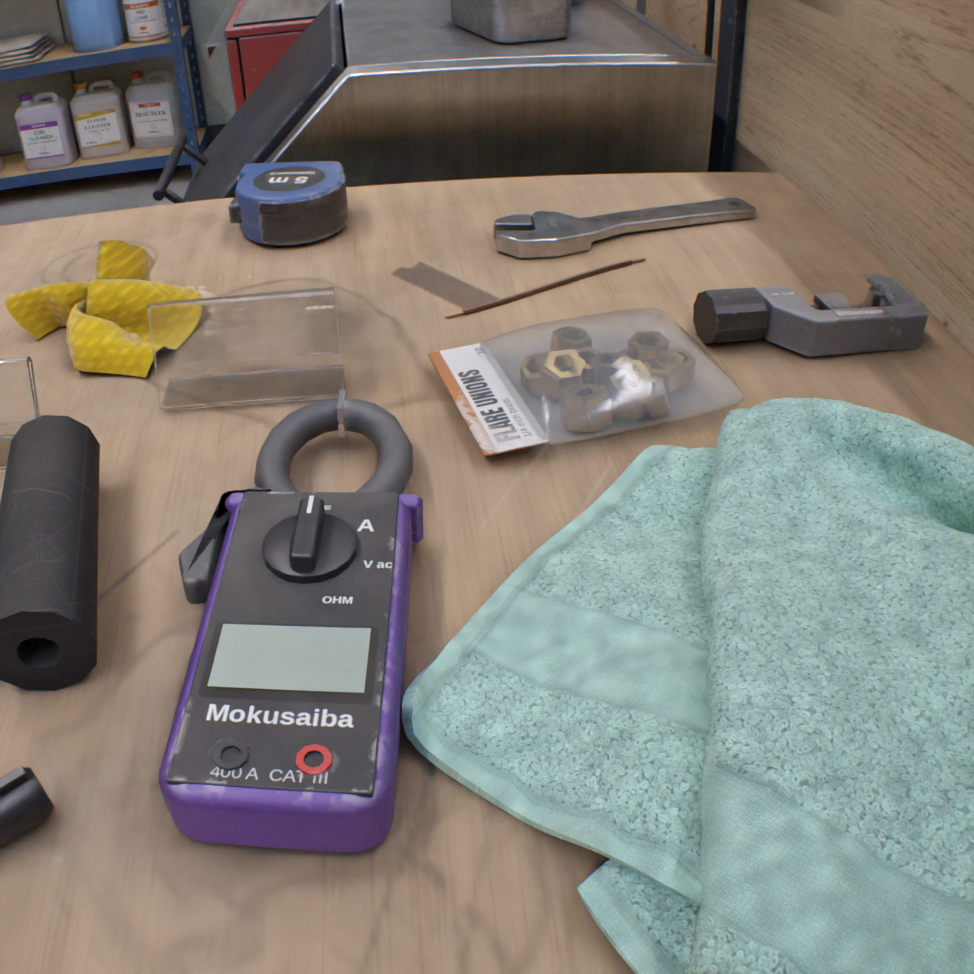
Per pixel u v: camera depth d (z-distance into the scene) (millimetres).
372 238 596
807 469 312
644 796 238
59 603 306
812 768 207
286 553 317
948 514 292
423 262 560
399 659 287
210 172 983
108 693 321
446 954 234
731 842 205
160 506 401
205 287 564
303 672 280
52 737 308
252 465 417
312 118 749
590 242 549
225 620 302
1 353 530
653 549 328
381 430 391
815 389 416
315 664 282
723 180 633
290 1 1275
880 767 203
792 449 318
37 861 270
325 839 254
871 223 595
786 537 289
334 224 593
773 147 743
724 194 612
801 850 195
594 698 275
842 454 320
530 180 655
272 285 556
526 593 327
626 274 525
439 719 290
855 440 316
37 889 262
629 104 724
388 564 314
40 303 529
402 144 761
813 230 557
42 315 533
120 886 261
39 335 534
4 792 268
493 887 248
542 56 732
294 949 240
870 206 592
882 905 180
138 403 468
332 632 292
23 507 344
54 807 285
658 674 268
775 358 441
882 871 185
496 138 752
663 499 358
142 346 487
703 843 213
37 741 307
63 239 658
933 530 264
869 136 577
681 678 263
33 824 272
